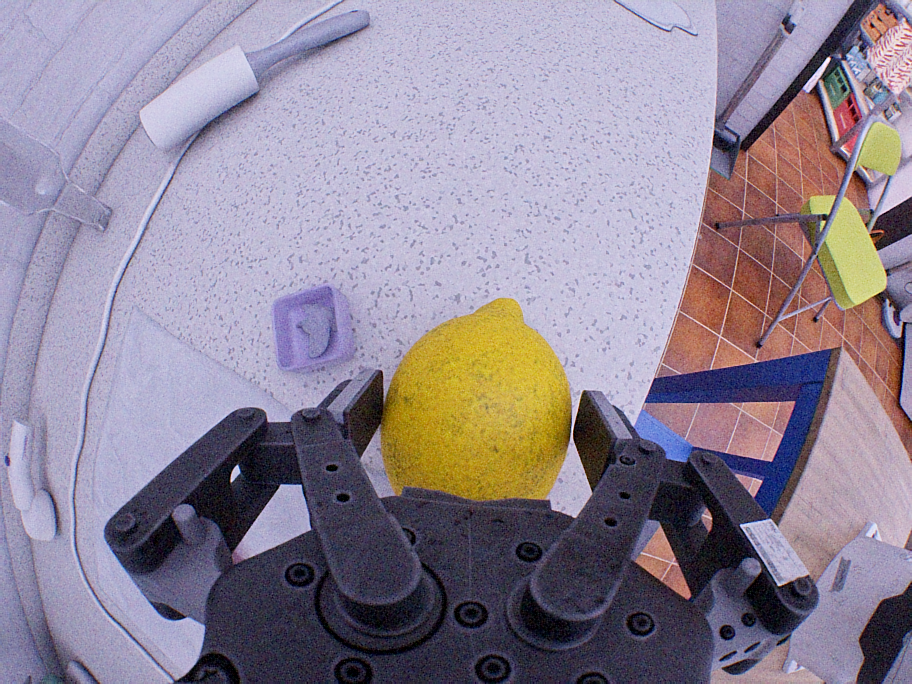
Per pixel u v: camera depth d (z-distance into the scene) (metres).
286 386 0.187
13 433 0.149
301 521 0.175
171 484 0.054
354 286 0.193
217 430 0.076
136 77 0.208
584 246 0.187
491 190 0.196
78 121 0.173
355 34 0.233
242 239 0.205
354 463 0.066
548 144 0.198
